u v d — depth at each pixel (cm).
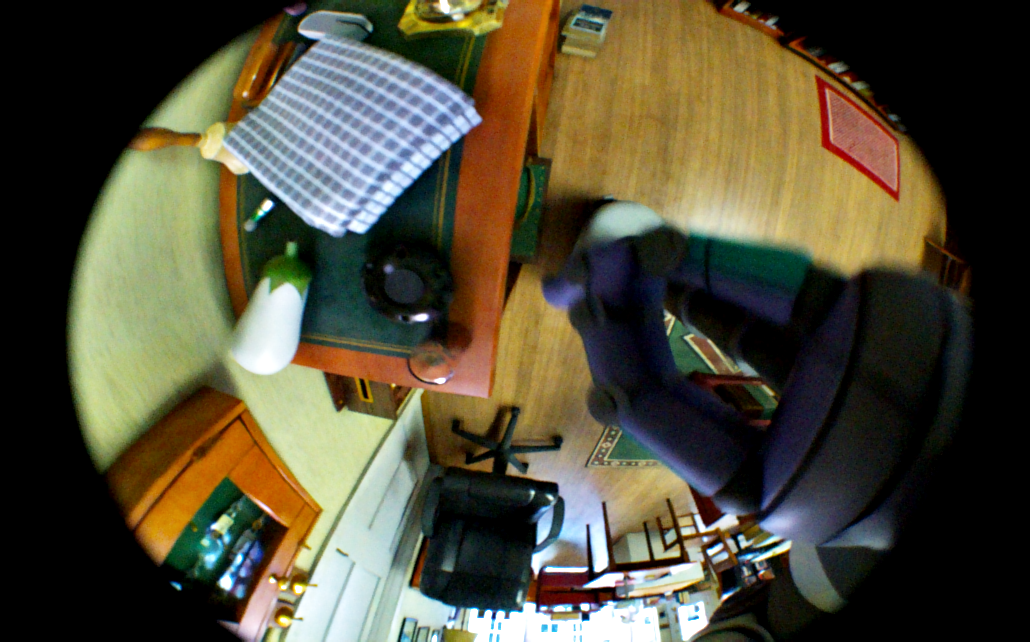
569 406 148.9
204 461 17.1
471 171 19.9
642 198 96.7
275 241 22.9
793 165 77.3
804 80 48.1
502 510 123.0
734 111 70.2
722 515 79.8
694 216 97.8
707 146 81.6
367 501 91.9
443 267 22.8
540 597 268.6
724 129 76.0
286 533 27.5
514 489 107.3
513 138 18.3
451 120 14.1
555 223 104.5
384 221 22.1
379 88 11.1
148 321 15.3
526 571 102.2
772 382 23.7
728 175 86.6
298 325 25.1
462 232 22.5
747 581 274.4
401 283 23.4
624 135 84.2
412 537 126.3
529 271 114.9
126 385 12.0
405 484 137.5
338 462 60.6
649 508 210.6
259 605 14.1
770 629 5.7
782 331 23.3
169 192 13.4
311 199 14.6
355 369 30.4
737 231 98.2
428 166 19.6
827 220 86.6
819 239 92.5
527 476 184.9
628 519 222.8
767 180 84.2
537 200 81.1
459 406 153.6
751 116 69.6
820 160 71.7
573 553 284.5
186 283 20.3
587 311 6.1
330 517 53.1
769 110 65.4
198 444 16.9
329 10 8.2
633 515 218.0
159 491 9.9
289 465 42.0
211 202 20.2
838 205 81.0
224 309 27.6
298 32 9.4
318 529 46.9
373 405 64.1
